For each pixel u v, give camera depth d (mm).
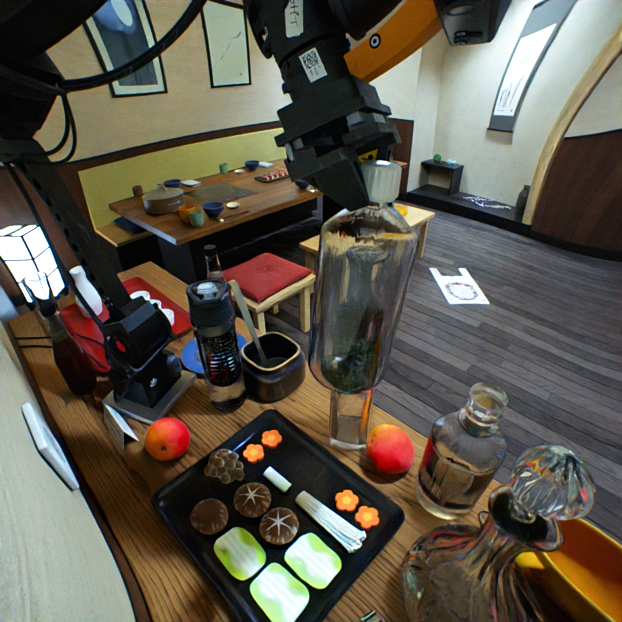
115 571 359
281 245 3362
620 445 1543
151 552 471
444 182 4408
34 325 927
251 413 679
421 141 4050
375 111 255
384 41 223
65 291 2608
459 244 3315
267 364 748
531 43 3262
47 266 2404
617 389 1806
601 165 2858
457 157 4138
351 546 466
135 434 642
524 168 3646
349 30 228
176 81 2781
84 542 304
